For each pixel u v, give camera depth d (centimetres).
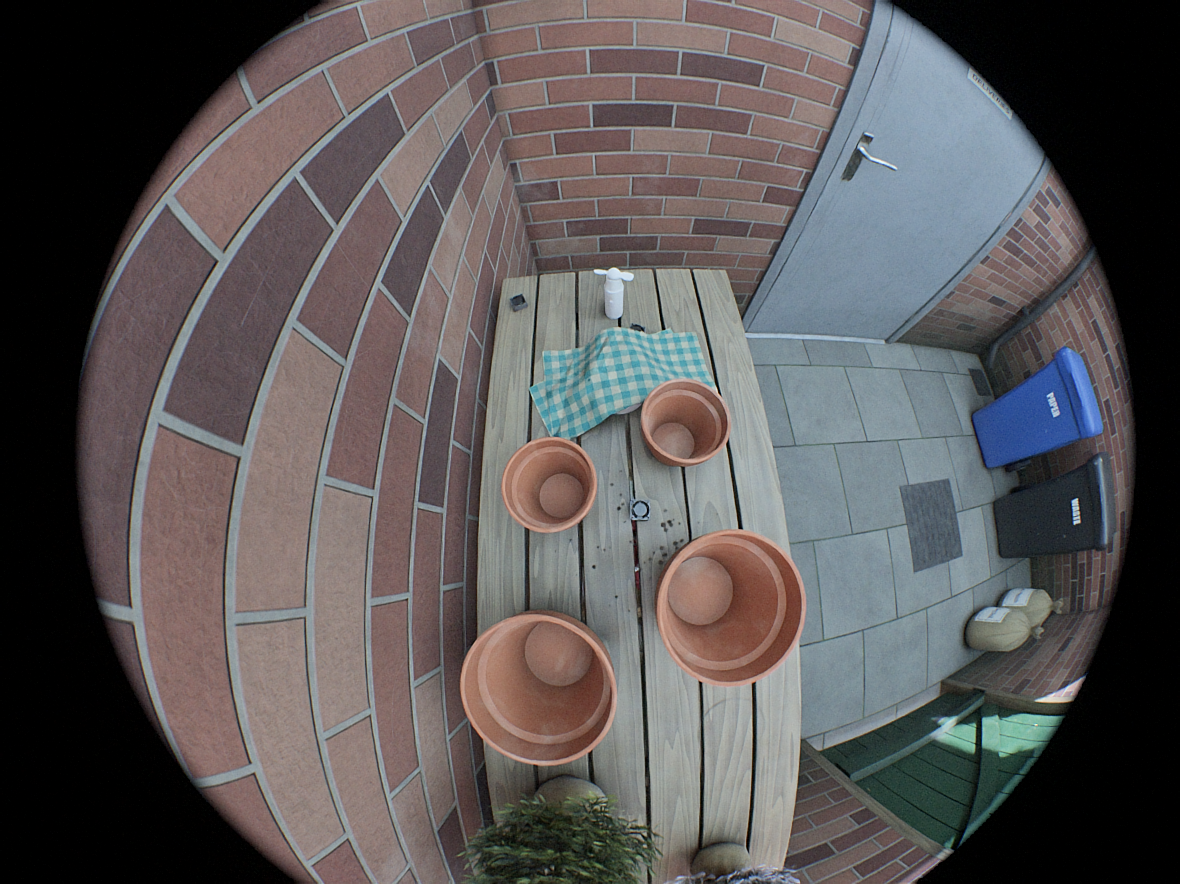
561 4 32.9
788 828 30.9
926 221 78.2
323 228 20.1
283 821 7.0
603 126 65.6
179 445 9.9
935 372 152.1
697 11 33.8
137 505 6.5
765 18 31.8
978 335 137.4
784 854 28.5
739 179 79.9
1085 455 68.1
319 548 21.3
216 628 10.5
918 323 138.2
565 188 83.7
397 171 28.8
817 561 122.9
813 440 139.9
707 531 48.1
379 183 26.2
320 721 16.3
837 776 69.0
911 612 112.2
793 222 91.6
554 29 39.3
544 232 98.9
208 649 9.3
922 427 140.9
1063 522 68.1
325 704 17.5
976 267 89.5
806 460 137.0
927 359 155.0
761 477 50.5
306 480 20.7
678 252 109.5
